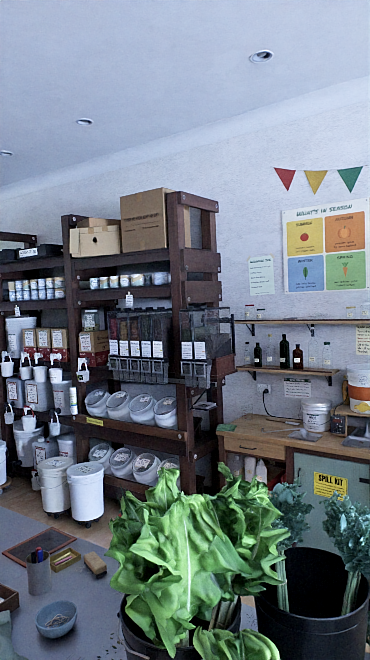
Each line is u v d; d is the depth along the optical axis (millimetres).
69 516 3864
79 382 3970
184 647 890
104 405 3864
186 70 2664
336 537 1051
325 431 3085
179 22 2195
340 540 1078
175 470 956
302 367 3340
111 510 3939
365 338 3077
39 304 4209
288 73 2756
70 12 2081
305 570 1219
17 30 2200
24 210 5076
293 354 3389
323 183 3146
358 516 1058
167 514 805
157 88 2876
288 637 983
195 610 902
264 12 2146
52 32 2229
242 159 3484
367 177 2979
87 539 3478
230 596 886
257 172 3422
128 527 874
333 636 958
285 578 1168
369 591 1031
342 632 961
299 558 1221
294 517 1148
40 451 4369
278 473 3418
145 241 3391
